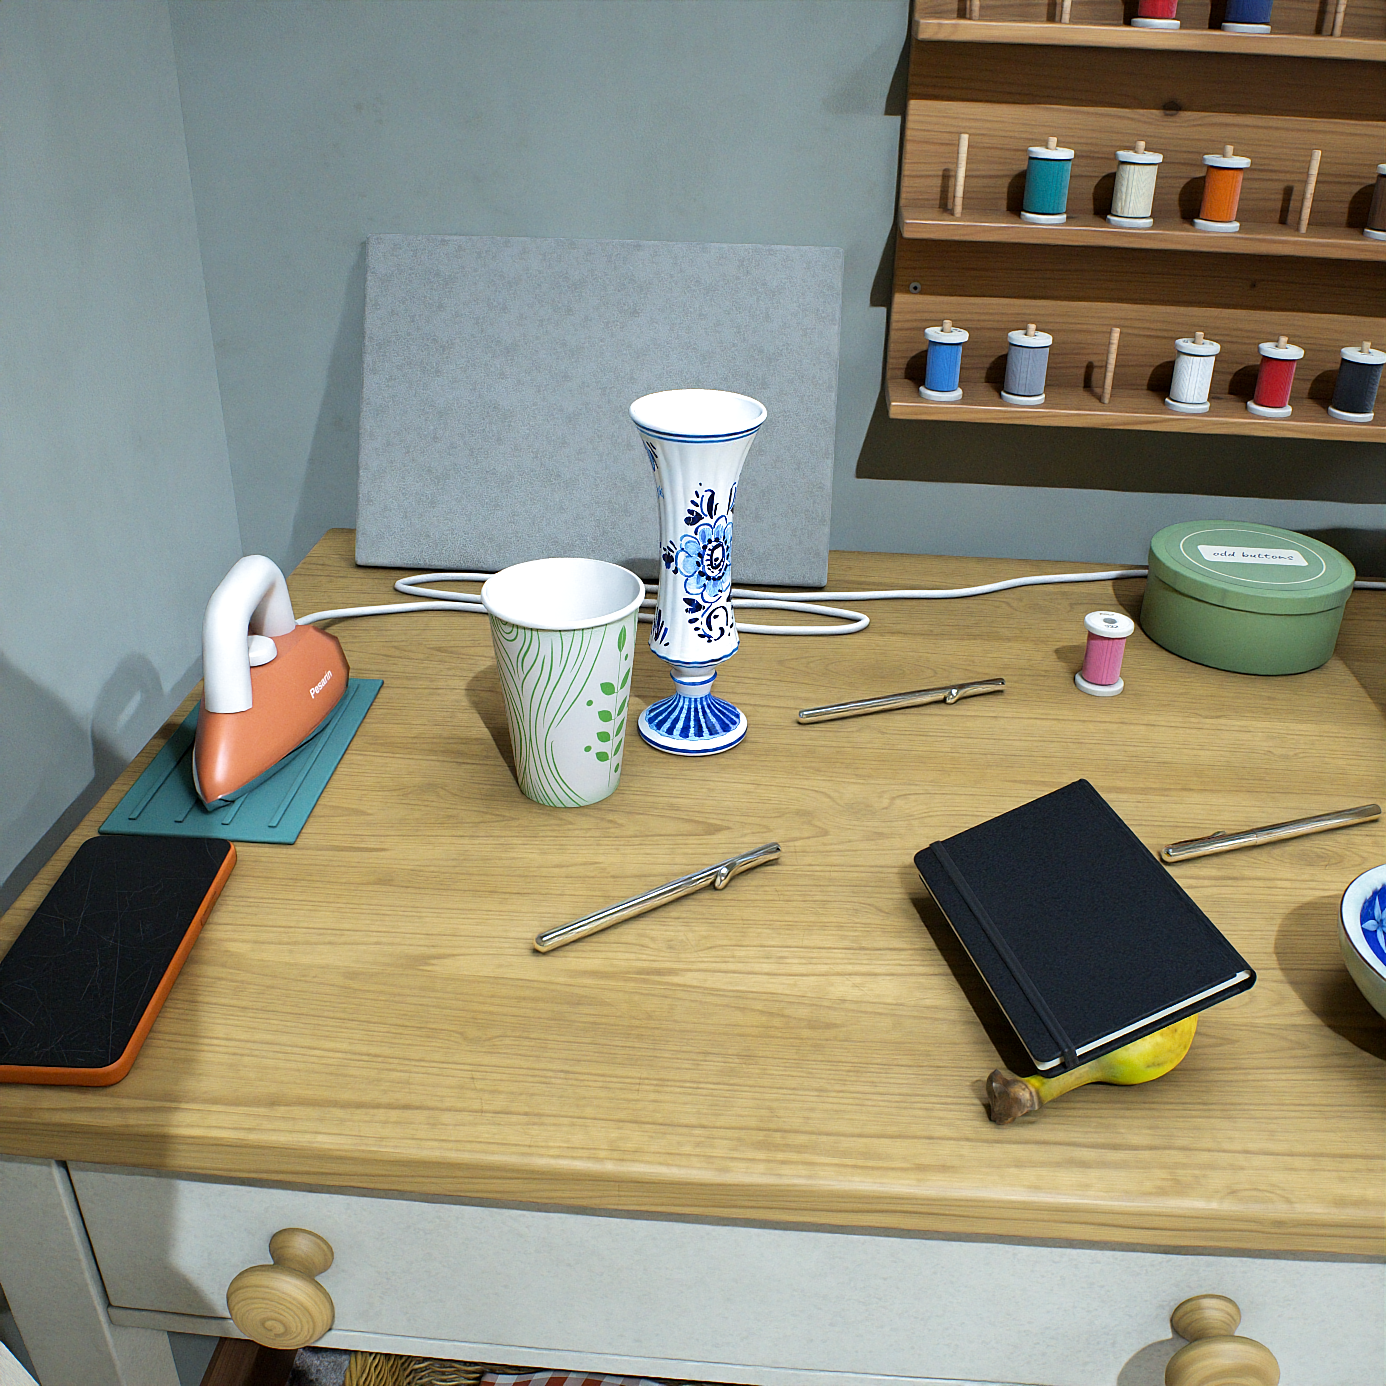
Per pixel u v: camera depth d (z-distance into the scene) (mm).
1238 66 843
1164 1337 548
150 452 907
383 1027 553
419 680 817
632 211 929
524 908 624
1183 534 898
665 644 727
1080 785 626
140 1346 629
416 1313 575
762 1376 578
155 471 916
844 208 917
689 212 926
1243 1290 531
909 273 920
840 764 741
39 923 590
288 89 906
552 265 931
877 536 1027
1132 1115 517
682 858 661
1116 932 546
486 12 875
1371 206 847
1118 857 580
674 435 658
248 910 618
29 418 757
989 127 873
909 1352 563
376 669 829
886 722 782
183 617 972
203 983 574
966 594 936
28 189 739
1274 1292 531
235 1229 559
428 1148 498
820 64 875
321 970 583
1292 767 746
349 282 966
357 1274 566
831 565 982
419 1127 506
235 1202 551
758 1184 489
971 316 931
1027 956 552
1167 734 776
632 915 616
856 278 938
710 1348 571
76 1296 584
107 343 839
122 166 842
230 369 1003
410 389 944
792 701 802
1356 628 907
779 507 934
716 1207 496
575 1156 495
